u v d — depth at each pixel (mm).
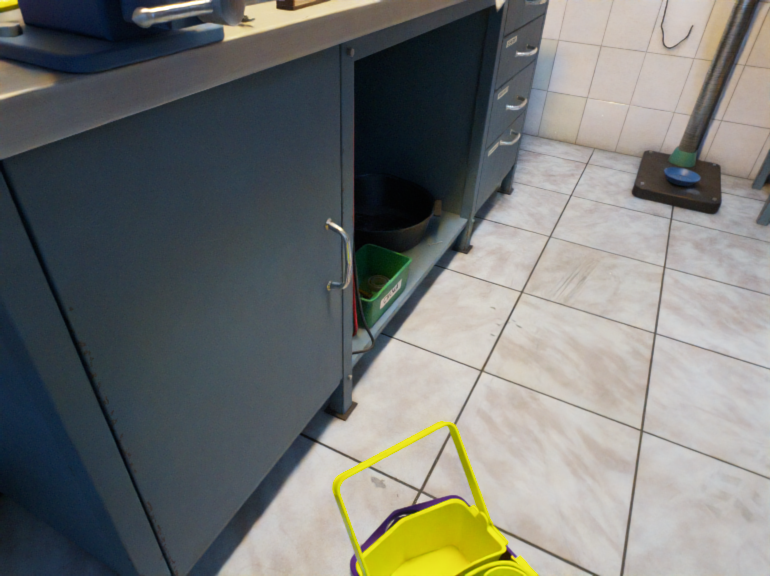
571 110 2672
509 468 1149
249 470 901
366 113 1769
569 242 1938
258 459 918
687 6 2243
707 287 1737
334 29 662
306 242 840
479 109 1567
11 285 432
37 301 457
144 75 438
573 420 1264
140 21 337
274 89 655
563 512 1070
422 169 1781
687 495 1112
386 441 1194
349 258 898
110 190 488
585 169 2488
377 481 1111
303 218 810
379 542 748
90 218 478
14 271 430
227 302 701
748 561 1003
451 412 1270
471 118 1609
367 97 1736
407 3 816
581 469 1154
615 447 1205
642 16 2334
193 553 818
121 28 421
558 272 1776
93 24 414
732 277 1791
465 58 1525
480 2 1238
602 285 1724
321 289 937
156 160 525
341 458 1153
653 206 2201
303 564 967
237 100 602
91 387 539
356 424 1230
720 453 1203
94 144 460
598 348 1475
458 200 1778
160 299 589
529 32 1723
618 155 2647
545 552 1004
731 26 2112
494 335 1503
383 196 1816
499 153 1863
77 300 492
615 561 994
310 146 767
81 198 464
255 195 685
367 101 1744
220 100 579
